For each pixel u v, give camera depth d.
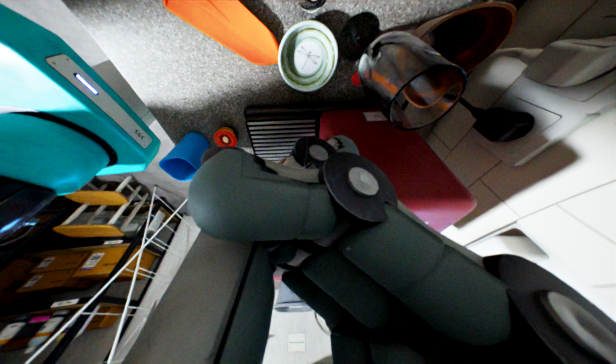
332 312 0.053
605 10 0.214
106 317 1.658
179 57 0.305
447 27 0.271
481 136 0.308
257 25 0.266
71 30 1.023
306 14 0.267
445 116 0.385
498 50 0.272
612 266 0.218
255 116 0.345
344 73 0.326
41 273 1.806
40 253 1.816
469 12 0.227
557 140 0.239
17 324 1.482
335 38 0.288
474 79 0.329
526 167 0.265
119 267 1.636
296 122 0.345
